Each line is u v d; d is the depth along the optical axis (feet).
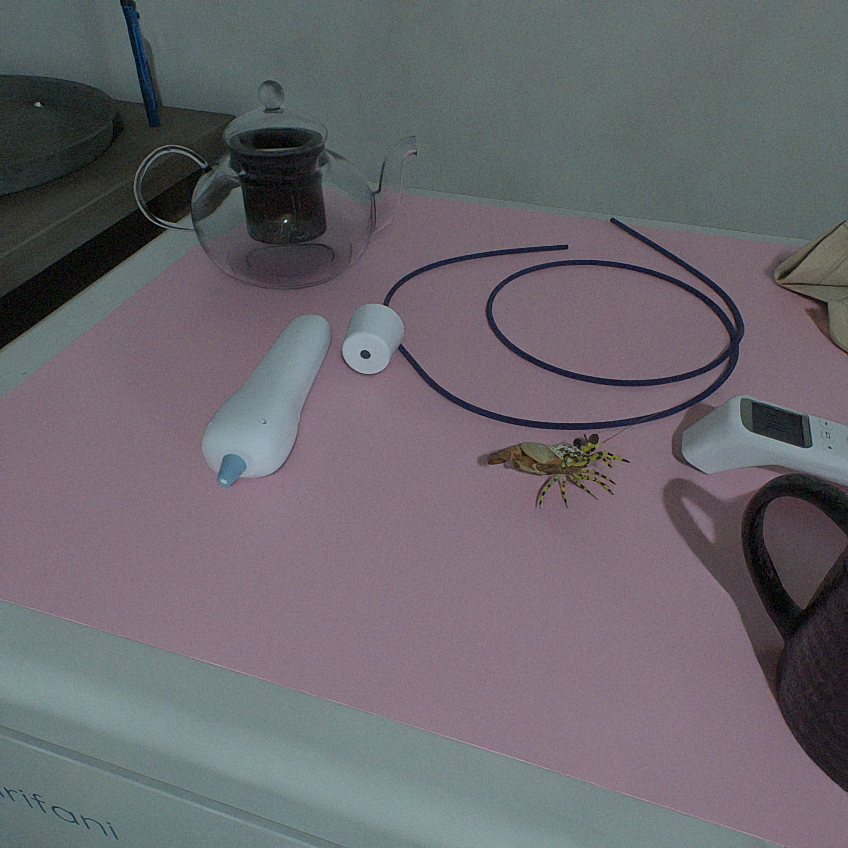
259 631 1.138
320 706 1.048
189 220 2.257
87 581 1.209
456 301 1.897
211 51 2.890
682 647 1.122
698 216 2.689
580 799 0.954
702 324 1.820
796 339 1.771
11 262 2.039
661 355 1.716
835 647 0.921
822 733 0.962
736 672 1.091
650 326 1.812
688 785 0.966
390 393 1.599
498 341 1.757
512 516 1.325
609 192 2.735
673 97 2.488
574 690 1.066
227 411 1.360
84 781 1.250
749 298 1.916
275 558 1.247
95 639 1.130
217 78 2.947
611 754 0.996
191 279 1.972
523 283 1.971
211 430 1.330
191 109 3.062
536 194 2.823
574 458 1.345
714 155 2.554
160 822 1.255
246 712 1.041
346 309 1.863
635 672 1.089
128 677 1.082
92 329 1.782
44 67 3.160
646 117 2.549
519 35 2.521
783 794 0.960
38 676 1.091
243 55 2.859
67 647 1.120
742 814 0.940
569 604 1.180
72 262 2.544
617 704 1.050
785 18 2.273
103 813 1.319
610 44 2.454
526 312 1.858
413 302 1.892
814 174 2.497
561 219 2.275
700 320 1.834
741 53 2.359
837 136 2.413
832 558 1.258
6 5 3.047
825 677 0.942
